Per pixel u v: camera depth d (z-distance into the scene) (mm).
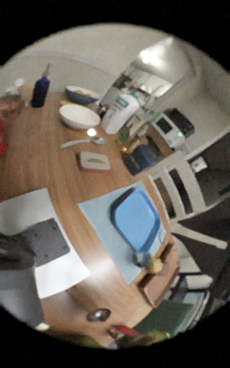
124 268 187
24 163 161
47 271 95
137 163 327
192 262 986
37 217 134
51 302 55
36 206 140
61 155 232
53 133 243
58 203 182
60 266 114
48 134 230
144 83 1738
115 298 126
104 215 231
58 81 302
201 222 57
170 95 692
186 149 1158
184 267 1016
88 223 201
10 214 100
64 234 150
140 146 295
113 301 117
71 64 202
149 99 1890
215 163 2590
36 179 170
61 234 140
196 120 838
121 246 216
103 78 416
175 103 840
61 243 132
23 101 195
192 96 635
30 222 121
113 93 1996
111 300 118
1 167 116
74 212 194
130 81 2019
